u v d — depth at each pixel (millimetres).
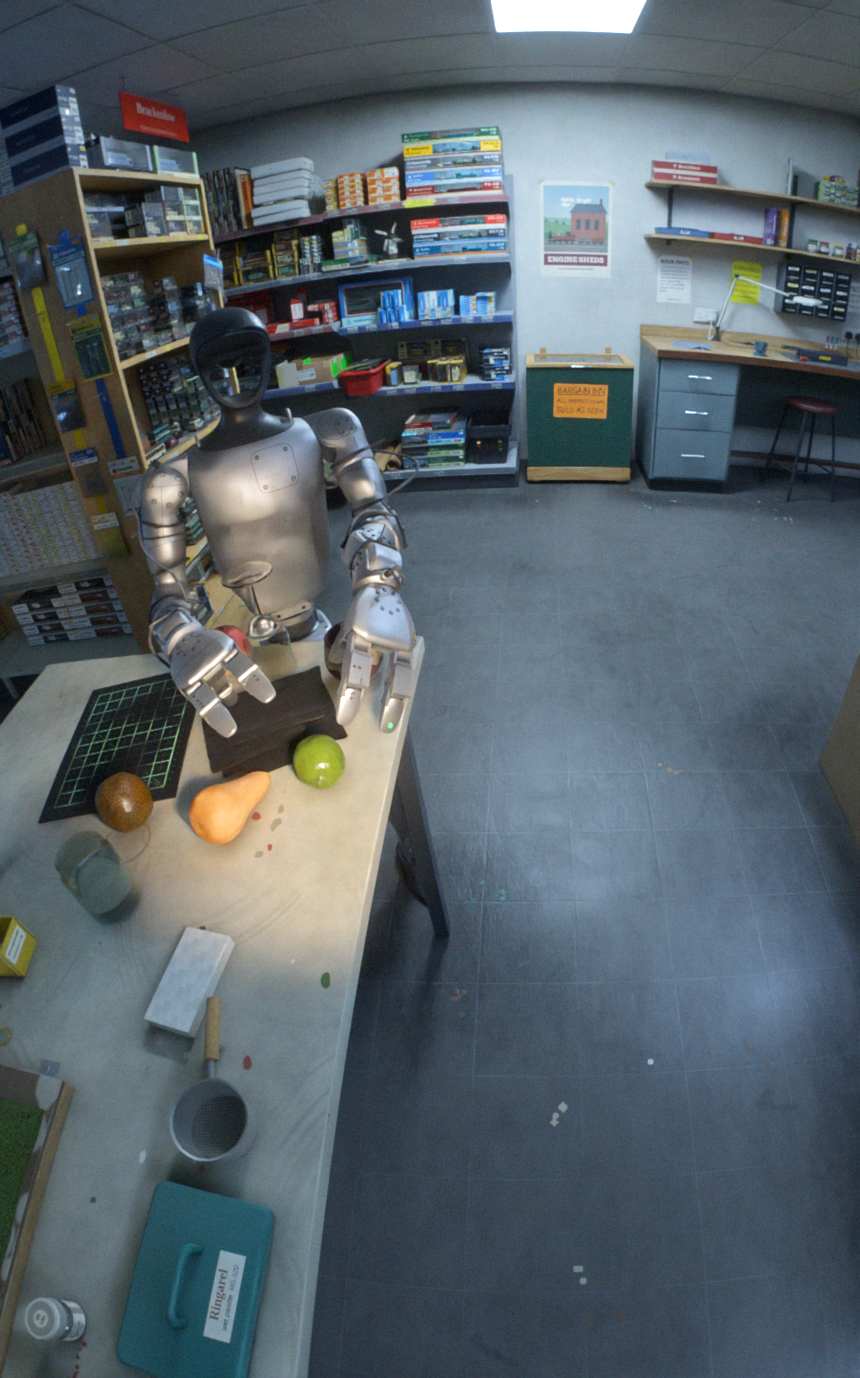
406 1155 1139
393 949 1486
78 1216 393
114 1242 383
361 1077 1258
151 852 685
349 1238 1012
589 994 1397
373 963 1459
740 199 2697
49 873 659
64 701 909
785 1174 1078
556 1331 892
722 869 1632
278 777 770
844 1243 961
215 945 582
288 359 3295
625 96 2304
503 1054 1299
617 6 1333
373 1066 1277
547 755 1947
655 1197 1070
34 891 639
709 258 2980
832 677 2220
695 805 1792
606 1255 993
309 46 1519
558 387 3184
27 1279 345
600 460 3498
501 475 3518
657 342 3101
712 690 2163
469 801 1821
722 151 2497
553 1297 938
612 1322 900
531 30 1572
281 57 1574
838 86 1834
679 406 3133
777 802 1792
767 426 3714
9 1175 379
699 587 2682
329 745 726
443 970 1447
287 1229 410
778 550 2980
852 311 3110
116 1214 400
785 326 3241
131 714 868
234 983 570
